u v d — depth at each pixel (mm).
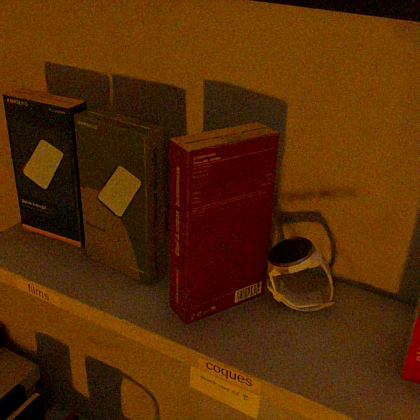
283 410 688
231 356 464
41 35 636
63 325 855
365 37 459
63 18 610
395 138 481
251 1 495
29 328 909
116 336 799
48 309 858
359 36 461
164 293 538
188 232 450
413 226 505
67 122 536
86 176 536
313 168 532
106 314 508
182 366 752
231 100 547
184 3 529
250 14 501
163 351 488
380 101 474
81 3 590
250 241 497
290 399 434
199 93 562
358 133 496
